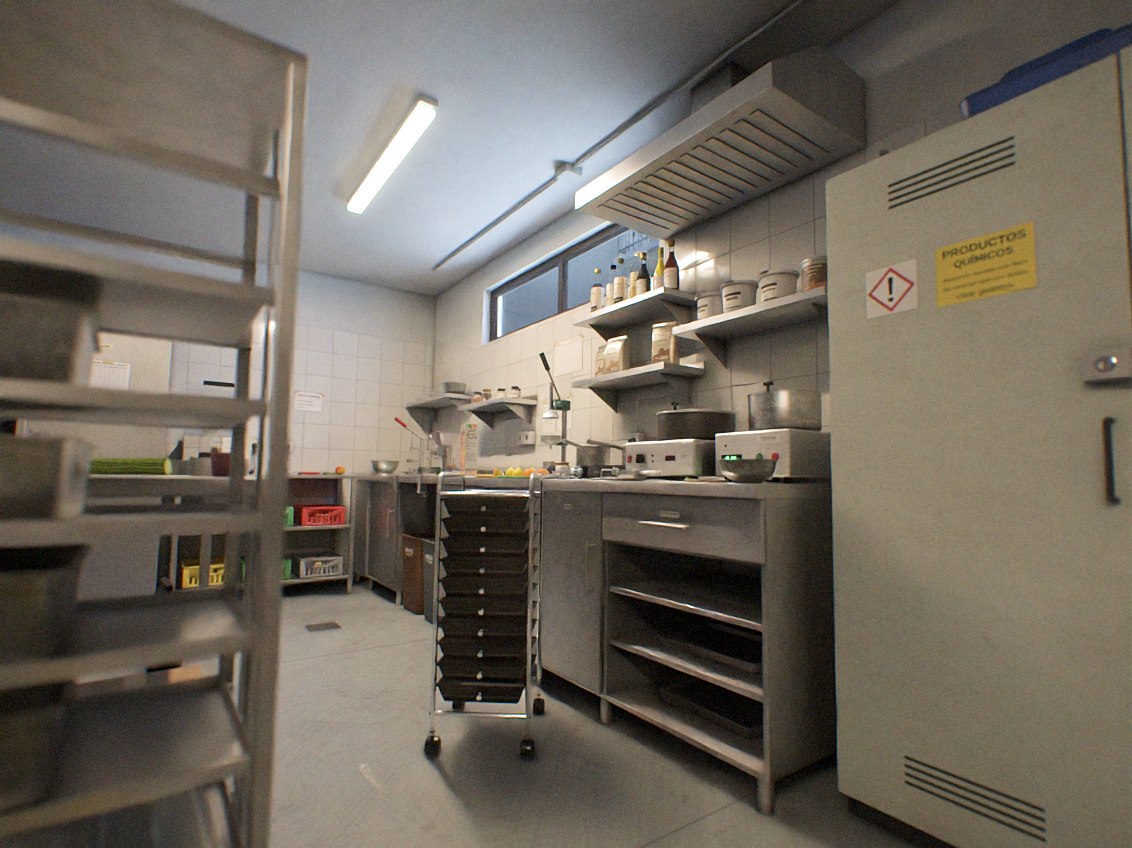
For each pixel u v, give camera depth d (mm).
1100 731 1144
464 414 4772
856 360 1591
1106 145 1184
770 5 2045
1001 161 1334
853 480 1579
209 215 3782
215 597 1137
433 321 5411
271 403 846
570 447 3506
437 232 3998
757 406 1945
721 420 2139
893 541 1485
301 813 1540
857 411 1581
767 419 1909
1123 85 1167
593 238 3536
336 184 3353
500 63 2351
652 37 2201
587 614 2182
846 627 1573
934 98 1909
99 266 742
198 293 821
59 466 743
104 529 732
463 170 3180
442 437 3610
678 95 2532
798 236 2294
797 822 1530
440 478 1943
